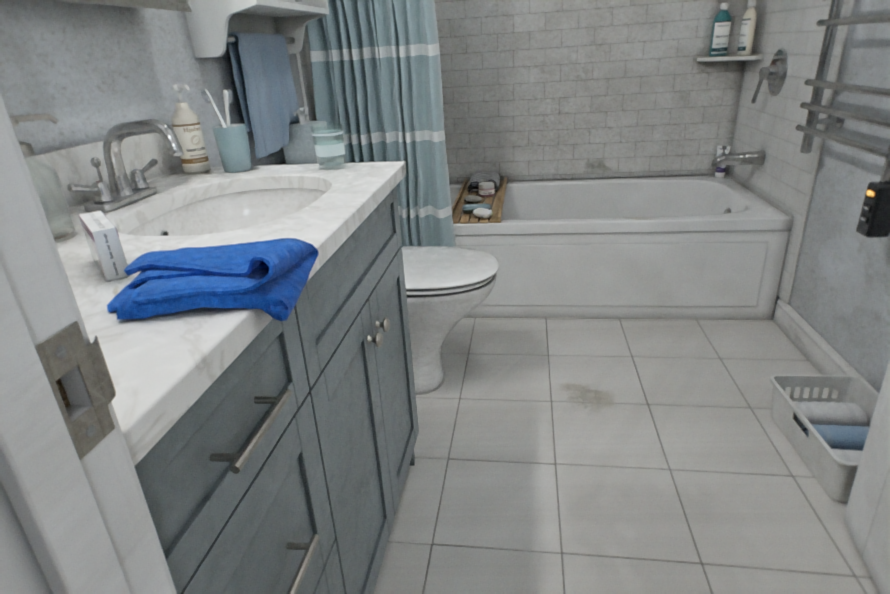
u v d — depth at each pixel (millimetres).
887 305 1619
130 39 1220
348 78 2109
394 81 2092
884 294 1632
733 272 2267
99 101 1132
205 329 542
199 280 589
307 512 808
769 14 2389
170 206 1111
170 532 501
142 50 1257
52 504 280
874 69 1690
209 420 559
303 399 773
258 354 645
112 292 645
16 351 260
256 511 643
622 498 1476
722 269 2268
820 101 1833
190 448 529
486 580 1275
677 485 1509
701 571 1269
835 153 1890
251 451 553
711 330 2275
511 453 1660
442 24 2752
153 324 560
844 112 1626
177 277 618
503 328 2391
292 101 1846
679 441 1670
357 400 1042
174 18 1370
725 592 1220
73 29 1072
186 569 513
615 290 2362
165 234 1090
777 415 1701
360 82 2115
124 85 1201
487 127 2919
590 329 2339
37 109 993
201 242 804
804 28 2089
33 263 281
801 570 1261
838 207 1869
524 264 2369
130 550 350
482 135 2938
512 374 2055
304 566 691
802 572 1259
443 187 2234
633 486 1513
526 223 2296
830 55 1780
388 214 1270
